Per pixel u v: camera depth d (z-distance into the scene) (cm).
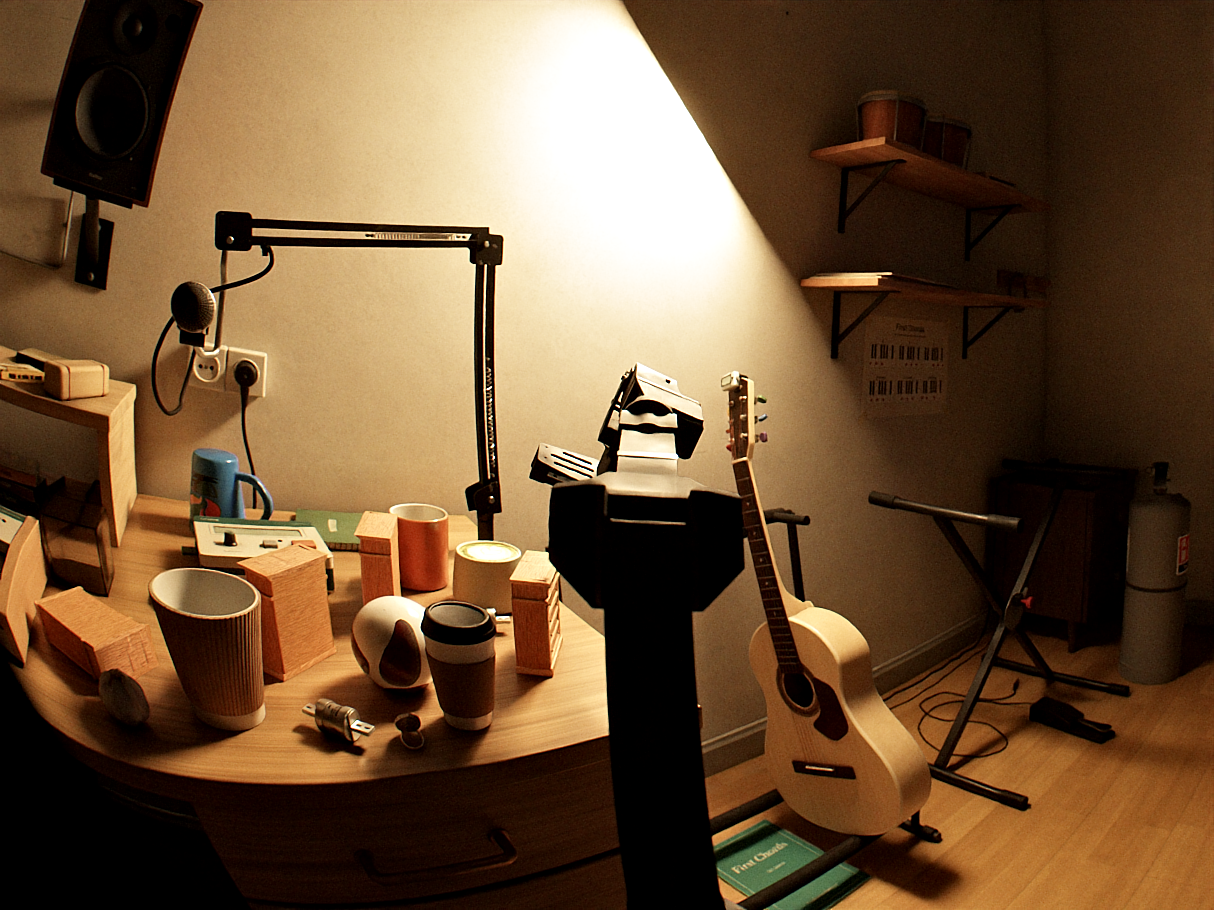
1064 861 88.1
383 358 84.4
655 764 19.8
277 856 13.4
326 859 17.0
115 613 17.8
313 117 79.4
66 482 30.8
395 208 90.2
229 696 20.2
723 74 155.3
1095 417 255.6
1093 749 131.6
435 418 89.8
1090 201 280.9
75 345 40.0
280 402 68.3
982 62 260.3
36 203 36.7
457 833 27.4
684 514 29.4
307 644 33.6
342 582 50.9
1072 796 111.5
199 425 55.9
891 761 90.4
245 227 50.5
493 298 84.9
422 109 95.9
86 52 35.4
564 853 33.6
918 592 186.1
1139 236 264.7
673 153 140.9
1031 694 164.1
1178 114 267.3
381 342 84.7
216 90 65.3
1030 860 89.1
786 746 101.3
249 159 69.7
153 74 44.8
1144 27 285.2
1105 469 184.8
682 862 17.2
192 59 61.8
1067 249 281.5
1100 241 273.9
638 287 129.1
